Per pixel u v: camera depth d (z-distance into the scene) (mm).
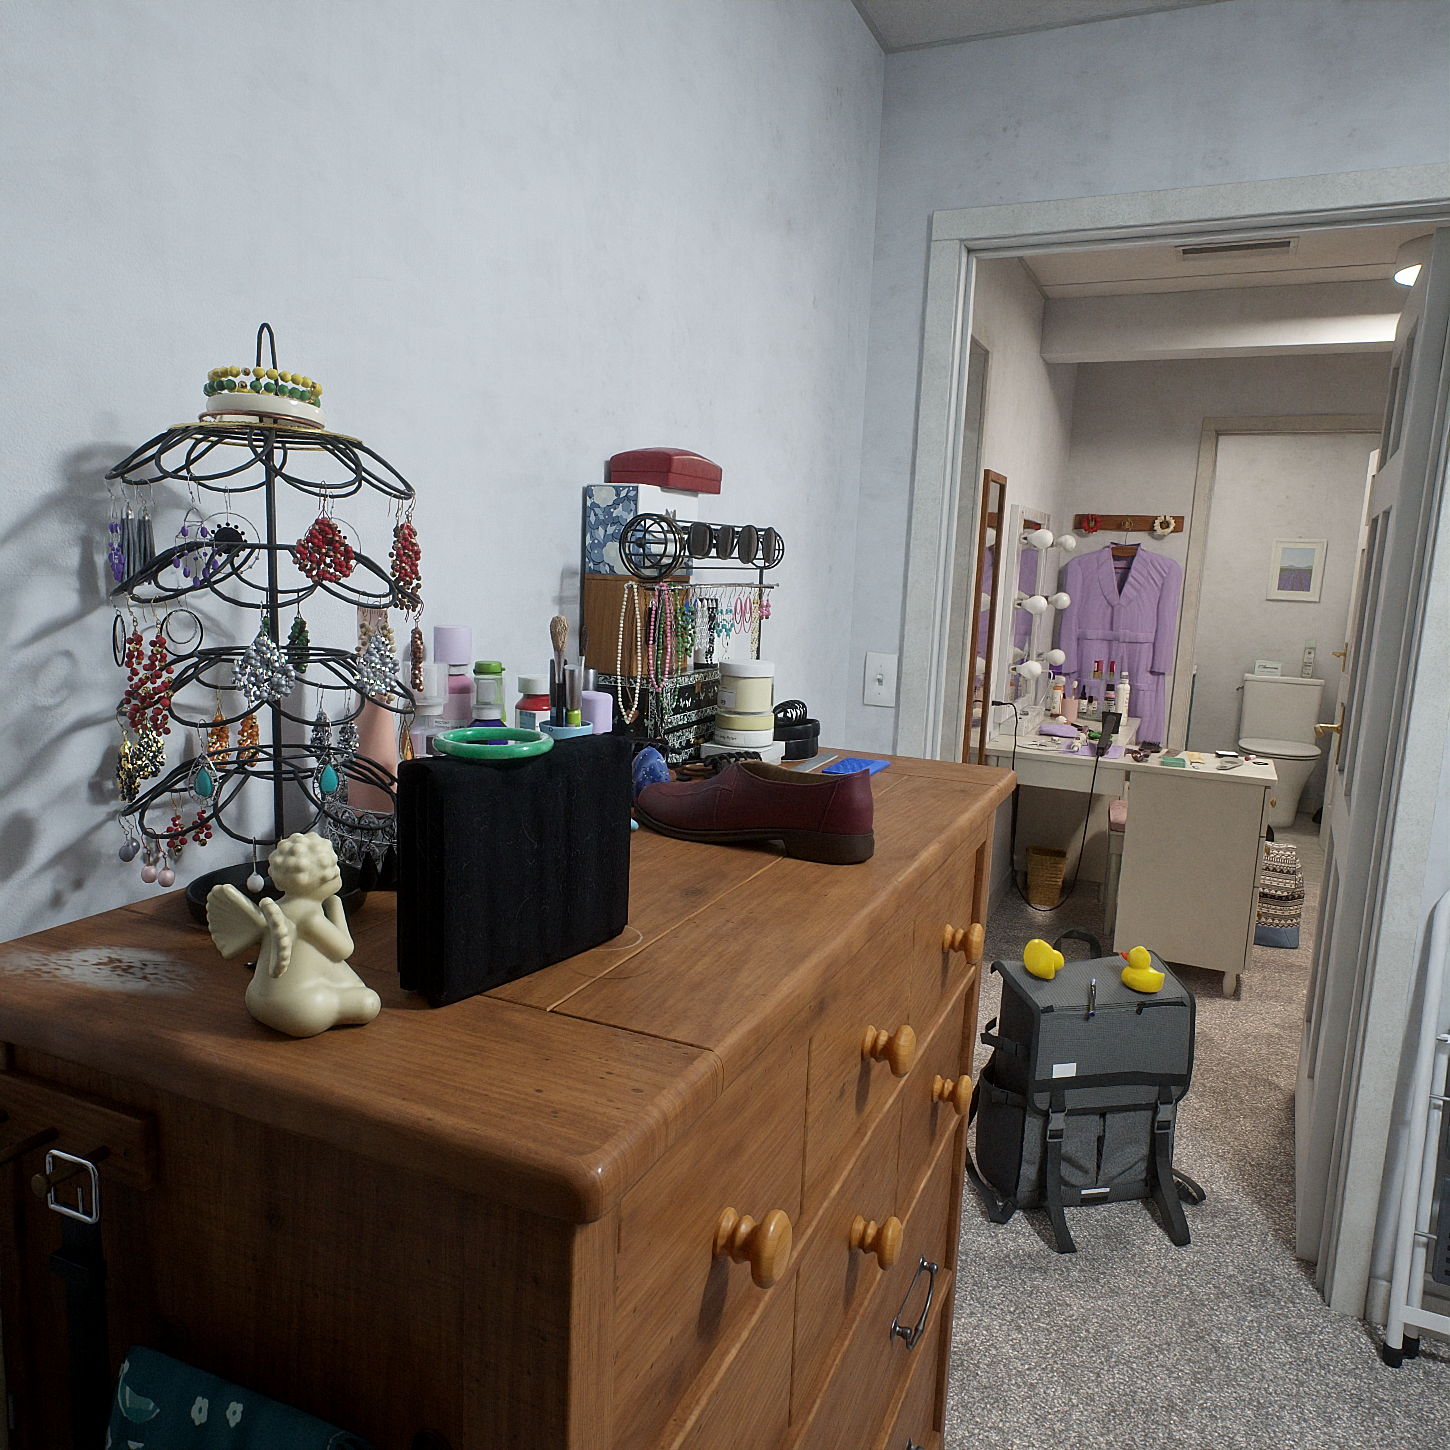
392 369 1014
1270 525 6498
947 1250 1533
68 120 722
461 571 1135
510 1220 528
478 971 656
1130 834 3724
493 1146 501
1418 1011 2020
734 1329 759
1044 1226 2357
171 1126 630
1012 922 4337
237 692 890
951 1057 1422
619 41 1307
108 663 785
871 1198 1096
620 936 772
